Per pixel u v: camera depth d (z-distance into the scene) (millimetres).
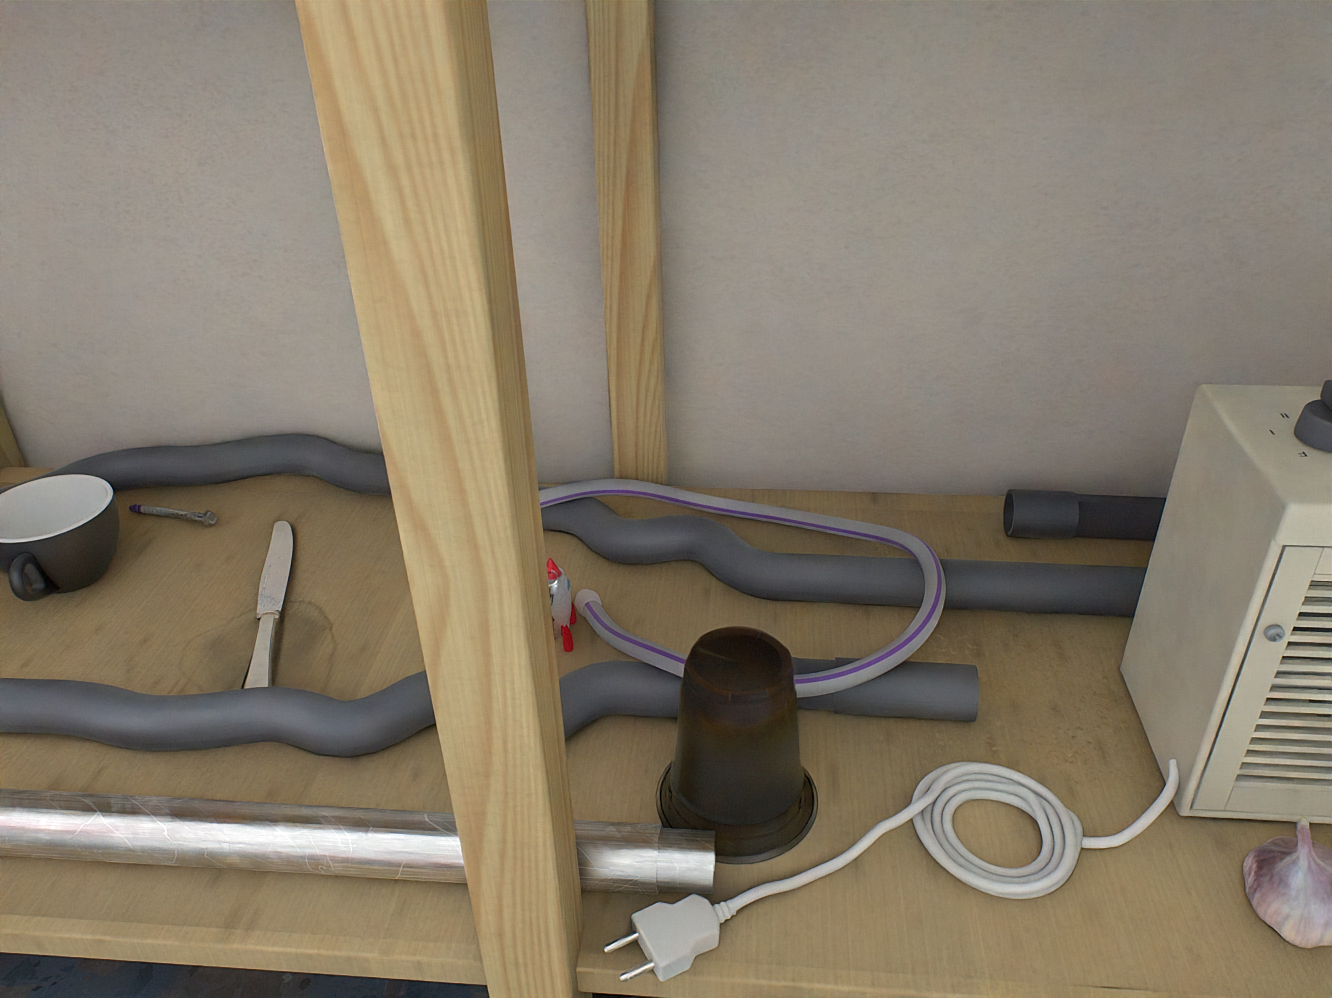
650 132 764
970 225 827
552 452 973
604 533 830
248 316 925
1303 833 533
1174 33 743
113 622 795
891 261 848
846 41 764
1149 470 930
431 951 555
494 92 335
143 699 671
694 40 772
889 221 831
